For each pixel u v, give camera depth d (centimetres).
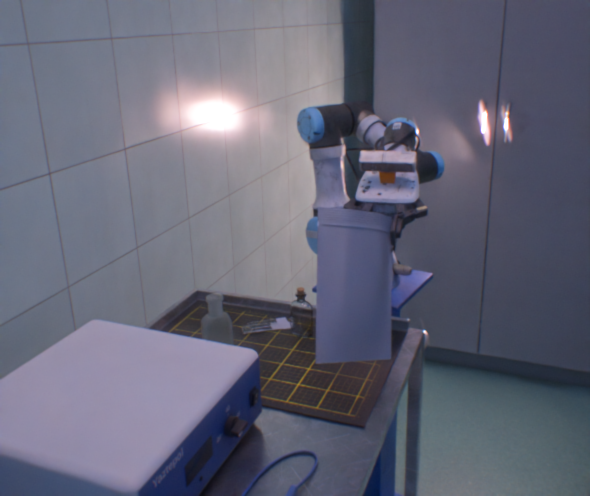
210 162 148.3
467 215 236.8
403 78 229.3
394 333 115.8
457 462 208.4
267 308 127.6
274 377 102.9
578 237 224.4
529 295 237.9
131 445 69.4
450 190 236.2
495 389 247.7
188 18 133.3
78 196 106.7
